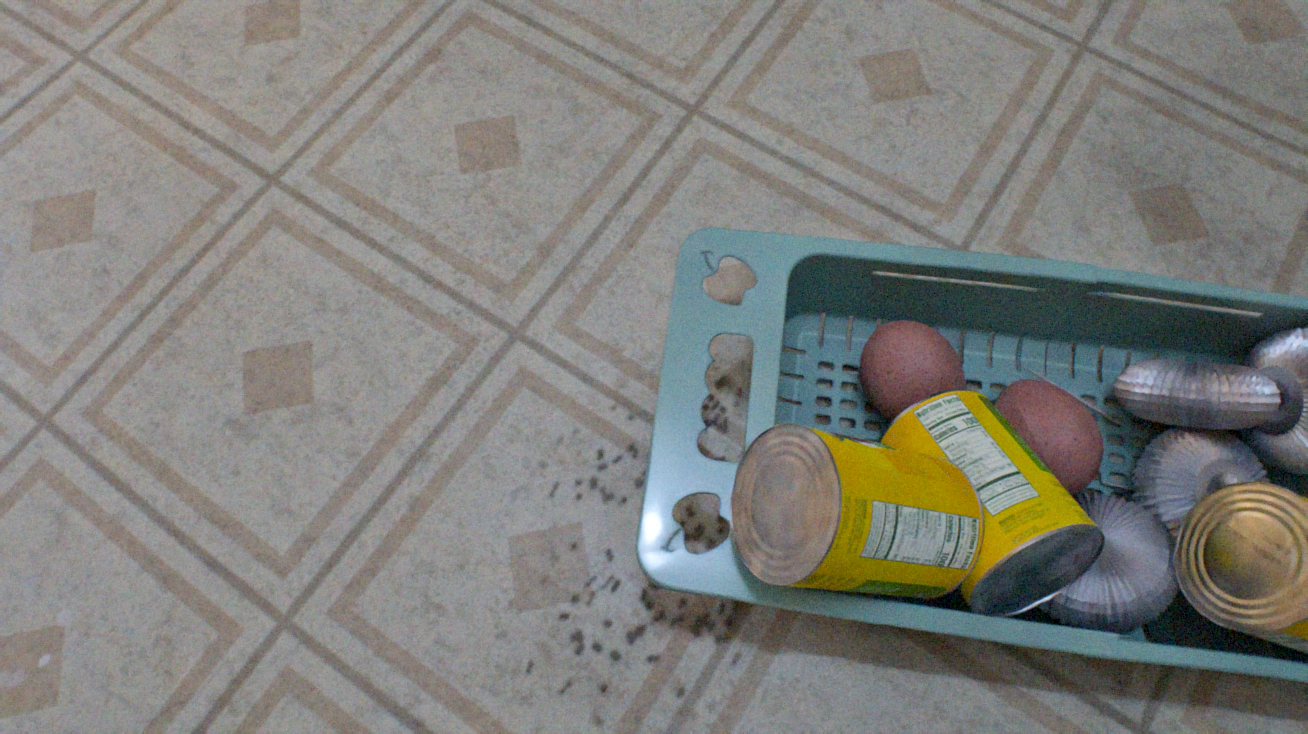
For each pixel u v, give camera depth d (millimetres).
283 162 604
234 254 576
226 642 478
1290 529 381
